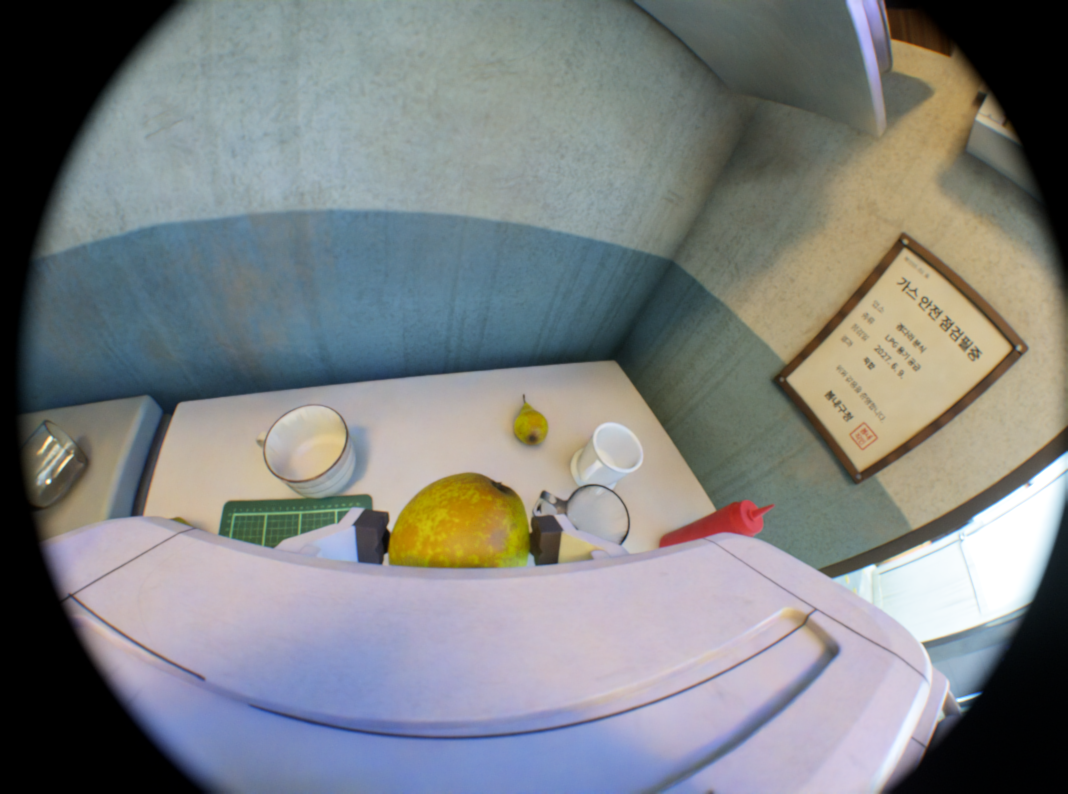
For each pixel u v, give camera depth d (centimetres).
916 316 21.4
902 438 24.1
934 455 19.9
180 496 20.0
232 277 25.9
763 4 9.6
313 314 36.8
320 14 10.9
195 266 21.6
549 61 23.5
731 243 47.0
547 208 40.7
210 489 22.9
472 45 19.6
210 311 26.7
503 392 52.5
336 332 41.2
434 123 25.5
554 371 61.2
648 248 55.2
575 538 9.3
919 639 64.8
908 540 21.6
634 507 44.1
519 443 46.1
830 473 34.6
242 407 31.8
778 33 12.0
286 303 33.2
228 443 27.6
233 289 27.0
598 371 66.3
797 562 5.7
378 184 28.3
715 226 49.2
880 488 26.9
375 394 43.0
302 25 10.9
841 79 12.2
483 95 24.8
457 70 21.5
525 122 29.2
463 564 7.7
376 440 37.9
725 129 36.9
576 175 37.8
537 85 25.7
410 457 38.1
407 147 26.4
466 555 7.9
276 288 30.8
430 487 10.0
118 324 17.1
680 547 7.3
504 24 18.6
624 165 38.7
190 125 11.2
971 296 13.9
